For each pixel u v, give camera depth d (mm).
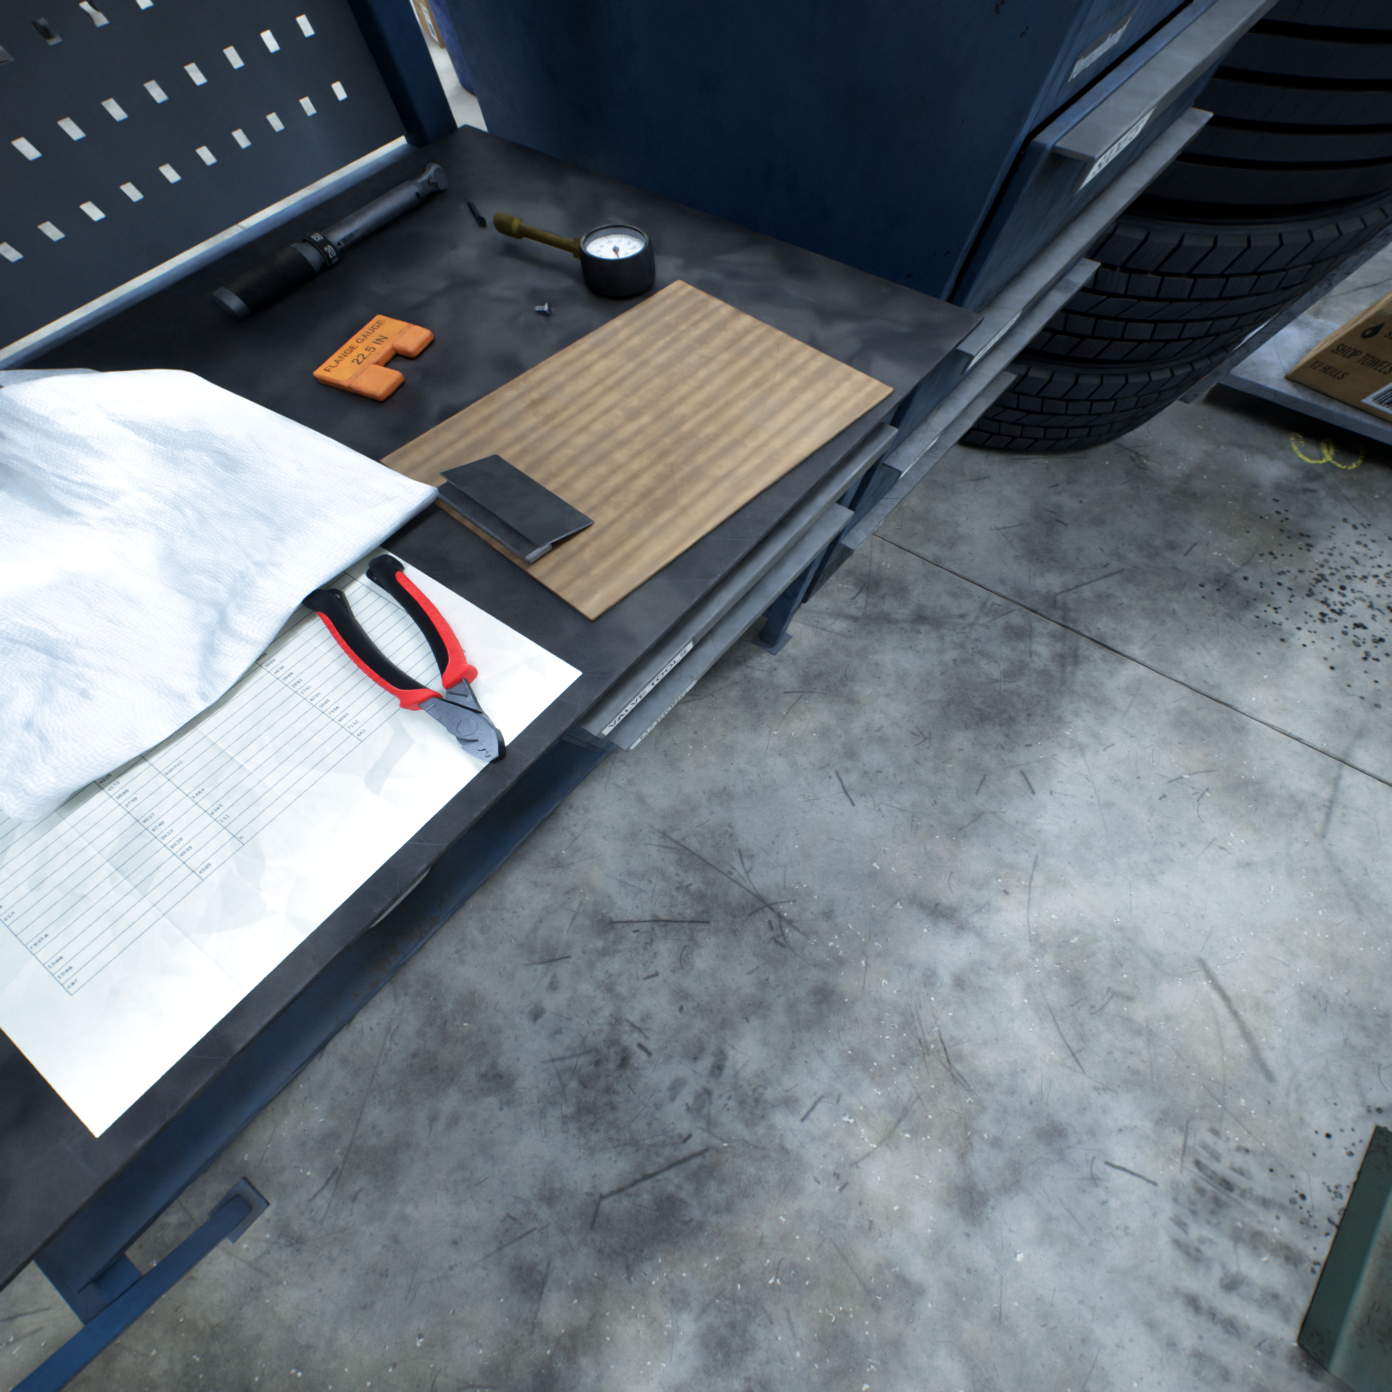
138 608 292
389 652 291
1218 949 967
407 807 260
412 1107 904
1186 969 956
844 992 954
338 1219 852
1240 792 1067
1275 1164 854
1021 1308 799
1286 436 1396
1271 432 1402
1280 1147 862
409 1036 942
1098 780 1081
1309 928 976
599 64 424
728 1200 851
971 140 339
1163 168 611
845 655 1193
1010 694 1152
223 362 378
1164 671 1165
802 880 1023
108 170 370
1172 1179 850
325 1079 921
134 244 402
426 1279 824
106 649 284
